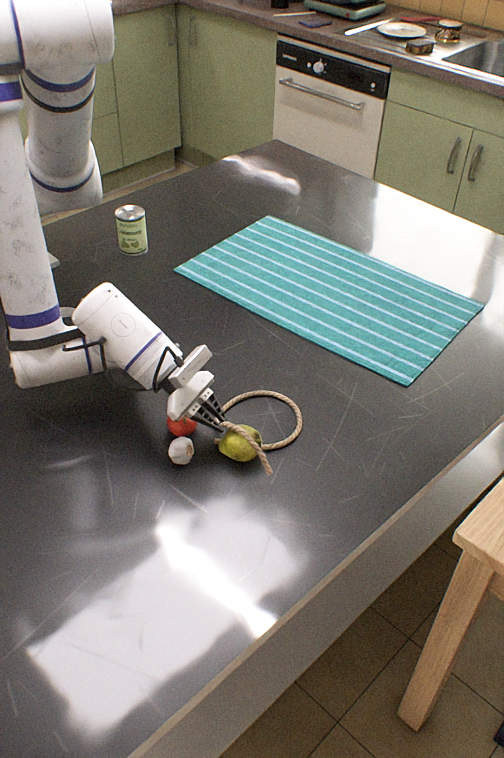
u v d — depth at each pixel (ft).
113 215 6.484
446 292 5.605
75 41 3.485
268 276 5.727
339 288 5.616
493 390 4.734
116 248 6.036
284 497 3.992
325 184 7.076
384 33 8.948
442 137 8.606
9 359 4.871
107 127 10.923
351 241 6.216
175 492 4.002
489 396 4.687
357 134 9.464
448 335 5.171
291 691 5.480
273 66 10.010
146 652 3.270
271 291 5.562
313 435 4.373
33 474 4.081
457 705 5.425
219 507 3.927
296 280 5.691
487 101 7.977
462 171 8.634
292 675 4.818
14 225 3.765
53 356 4.153
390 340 5.109
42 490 3.992
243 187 6.984
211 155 11.932
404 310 5.402
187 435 4.304
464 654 5.743
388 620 5.960
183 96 11.729
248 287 5.598
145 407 4.532
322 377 4.798
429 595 6.152
